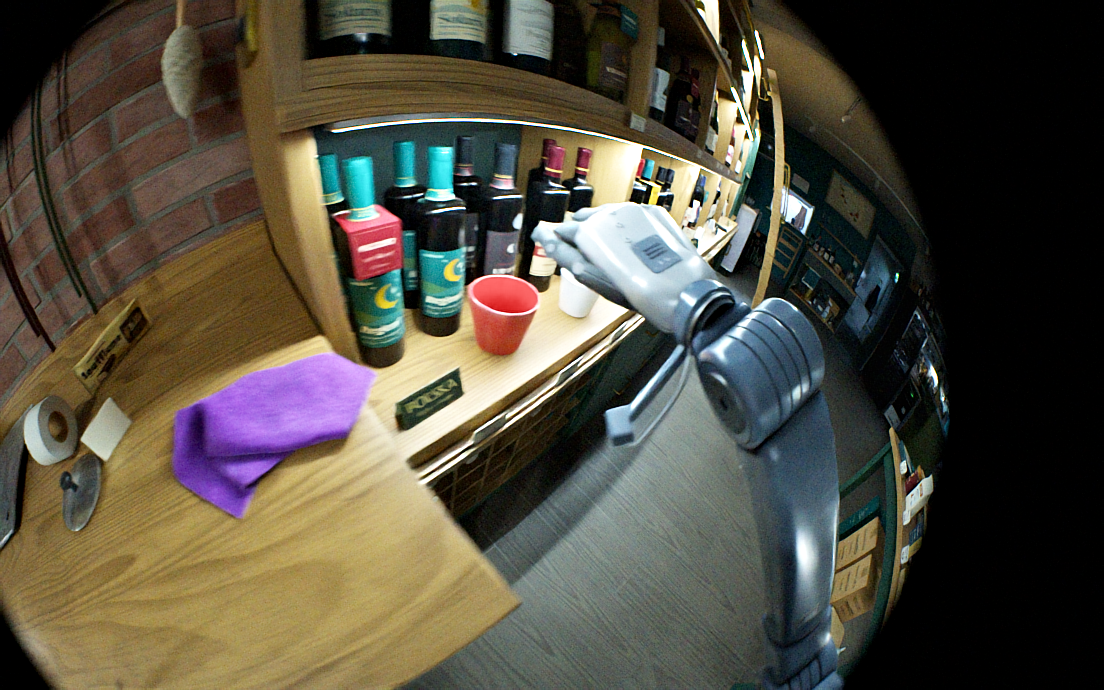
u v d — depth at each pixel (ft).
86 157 0.464
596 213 0.890
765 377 0.369
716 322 0.559
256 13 0.299
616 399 4.561
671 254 0.688
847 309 5.123
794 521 0.323
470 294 1.475
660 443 3.996
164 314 1.209
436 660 0.447
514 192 1.380
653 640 2.182
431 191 1.191
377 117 0.615
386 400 1.444
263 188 1.111
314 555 0.584
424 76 0.631
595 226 0.850
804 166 4.770
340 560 0.583
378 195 1.812
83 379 0.753
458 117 0.732
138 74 0.384
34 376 0.675
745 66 1.660
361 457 0.756
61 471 0.549
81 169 0.480
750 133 3.052
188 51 0.437
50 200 0.354
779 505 0.359
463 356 1.636
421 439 1.311
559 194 1.511
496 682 2.122
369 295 1.239
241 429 0.706
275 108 0.490
